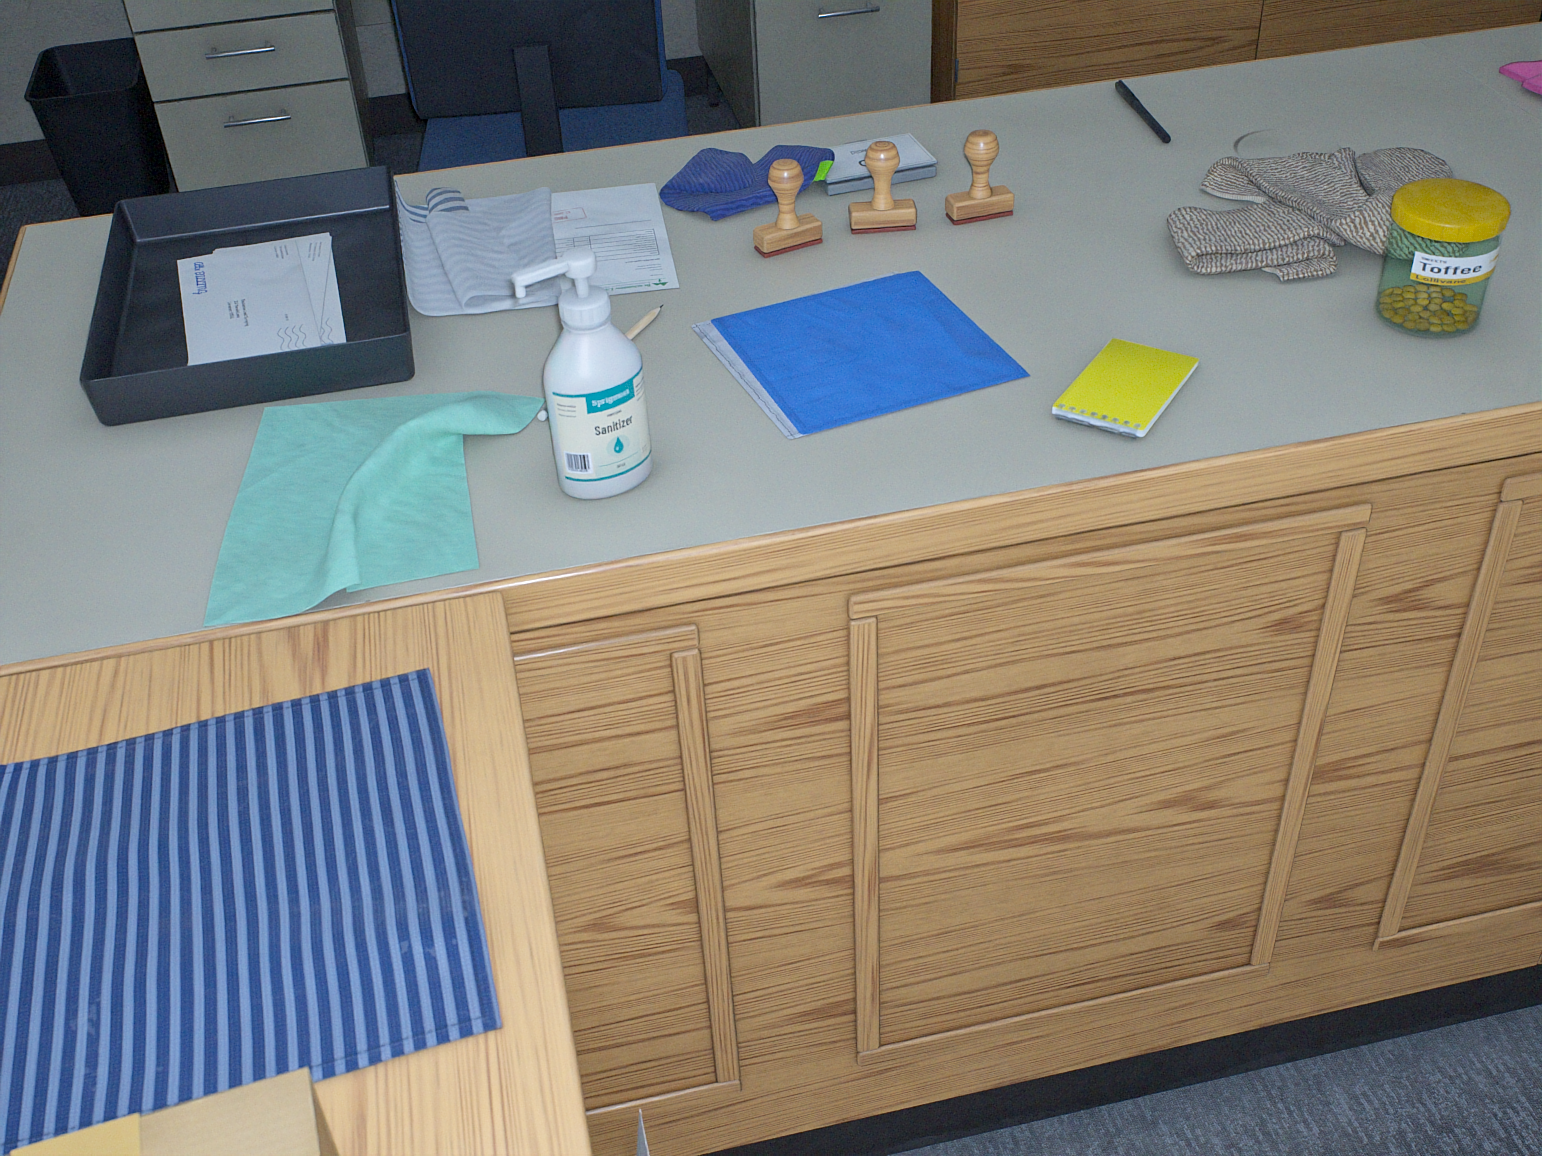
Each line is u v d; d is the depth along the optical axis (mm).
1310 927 1723
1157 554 1344
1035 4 3726
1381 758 1580
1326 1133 1825
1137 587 1372
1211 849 1606
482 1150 769
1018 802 1501
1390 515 1387
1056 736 1460
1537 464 1390
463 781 960
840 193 1549
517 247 1482
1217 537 1347
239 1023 830
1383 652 1489
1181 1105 1860
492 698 1016
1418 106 1648
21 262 1514
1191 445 1198
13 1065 816
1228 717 1496
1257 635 1439
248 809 946
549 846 1401
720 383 1294
